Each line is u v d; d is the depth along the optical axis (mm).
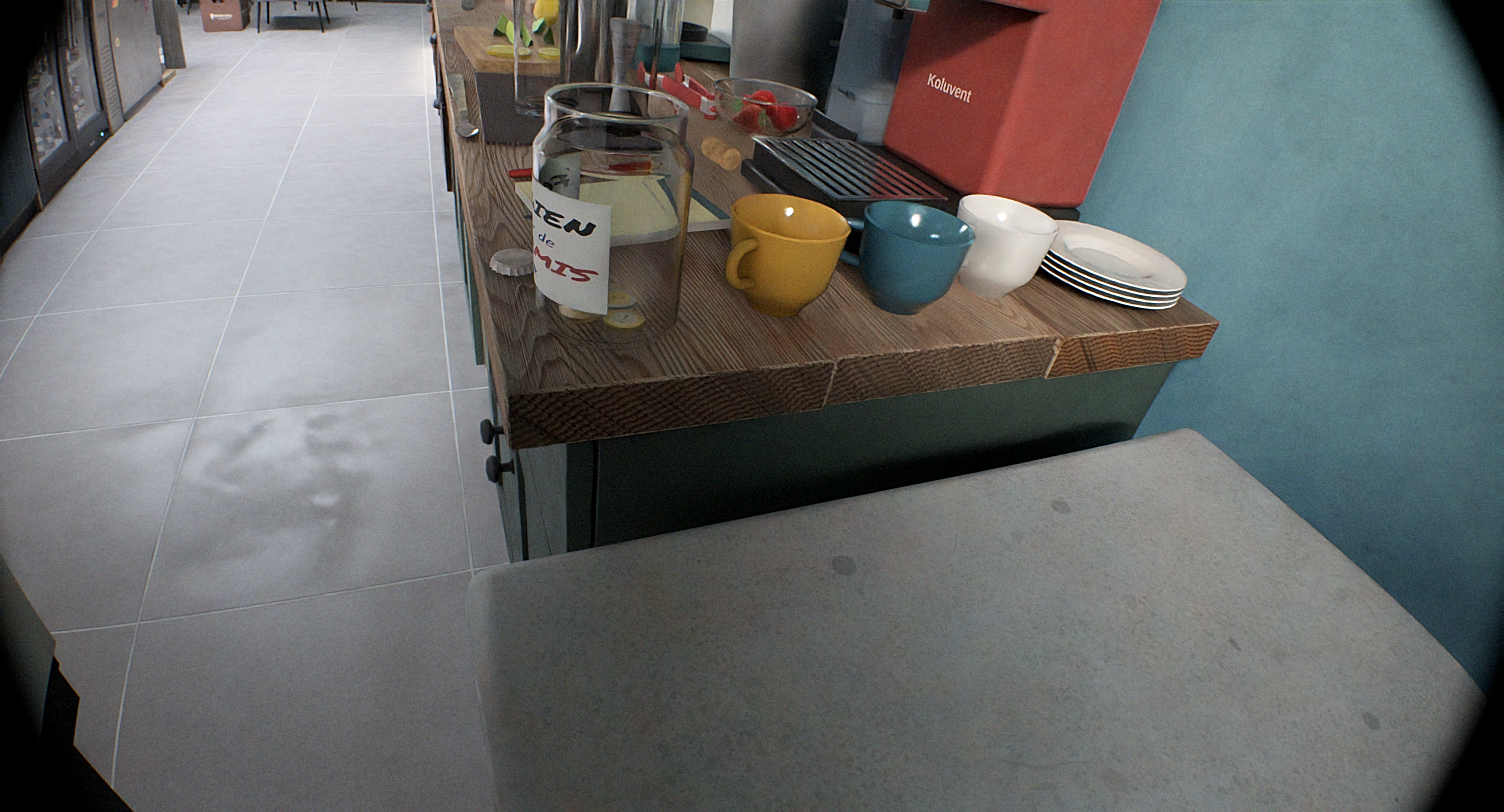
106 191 2378
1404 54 418
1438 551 438
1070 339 508
